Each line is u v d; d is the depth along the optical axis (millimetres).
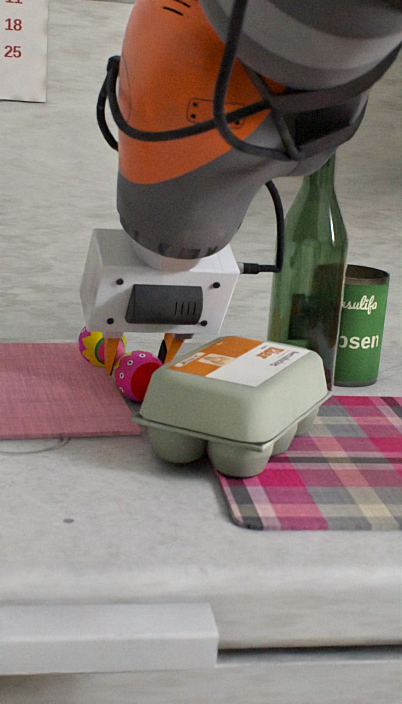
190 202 723
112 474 739
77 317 1184
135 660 575
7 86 1097
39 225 1148
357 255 1215
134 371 874
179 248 759
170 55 646
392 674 650
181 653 578
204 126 614
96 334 952
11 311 1170
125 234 823
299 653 647
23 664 565
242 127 672
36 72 1097
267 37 527
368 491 732
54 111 1115
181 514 683
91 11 1092
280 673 637
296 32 515
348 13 496
